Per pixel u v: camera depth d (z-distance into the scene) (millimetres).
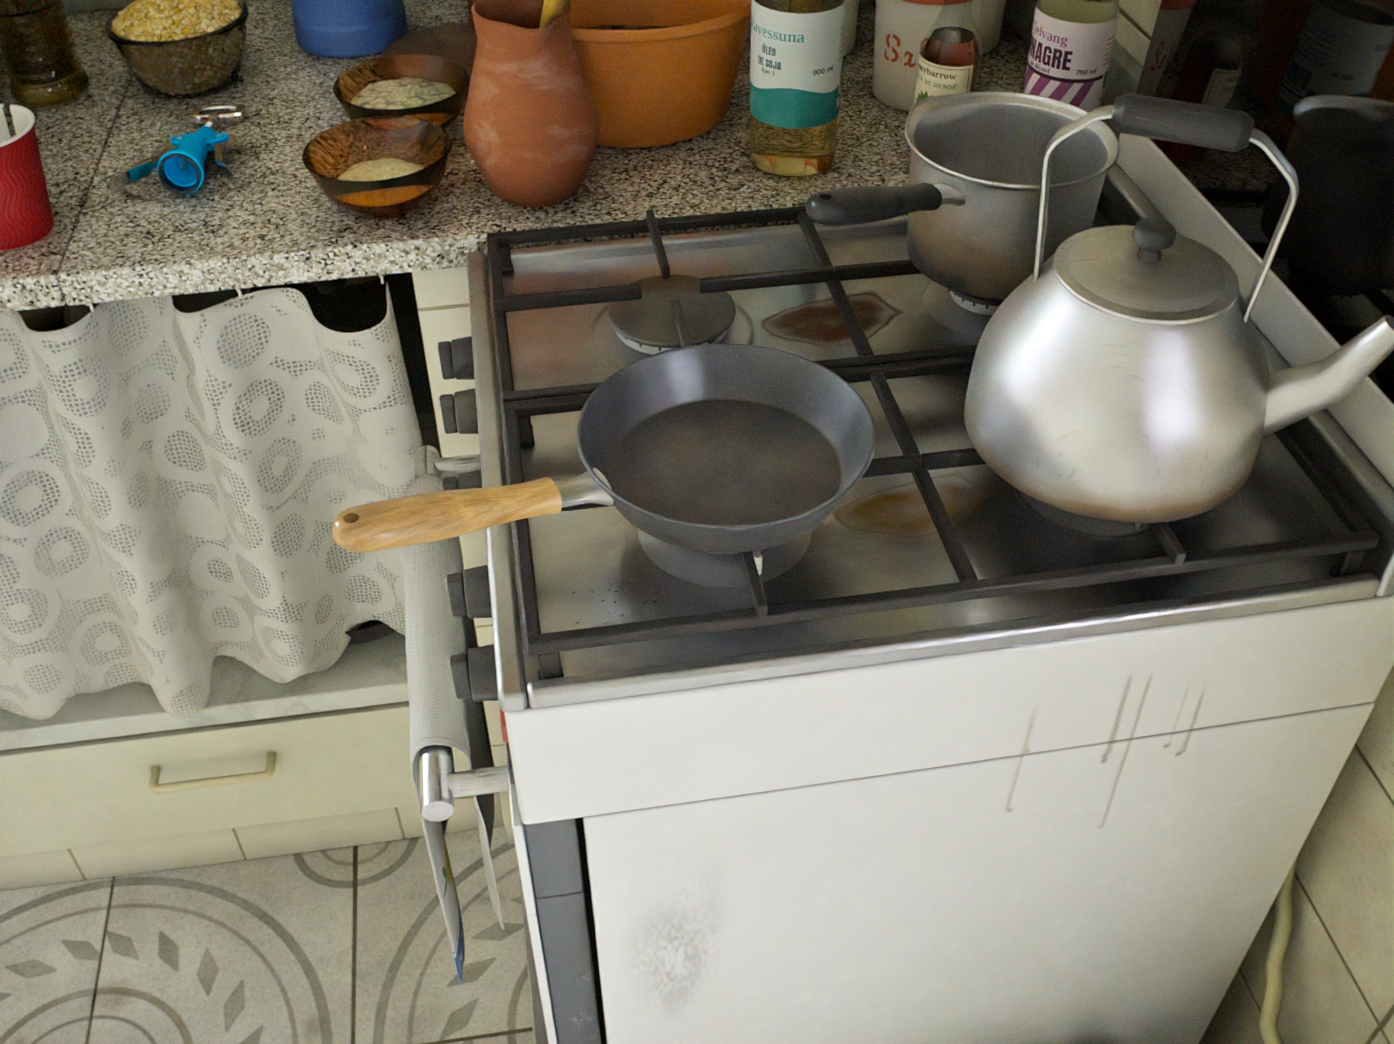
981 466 906
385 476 1293
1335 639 836
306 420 1288
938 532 814
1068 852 947
